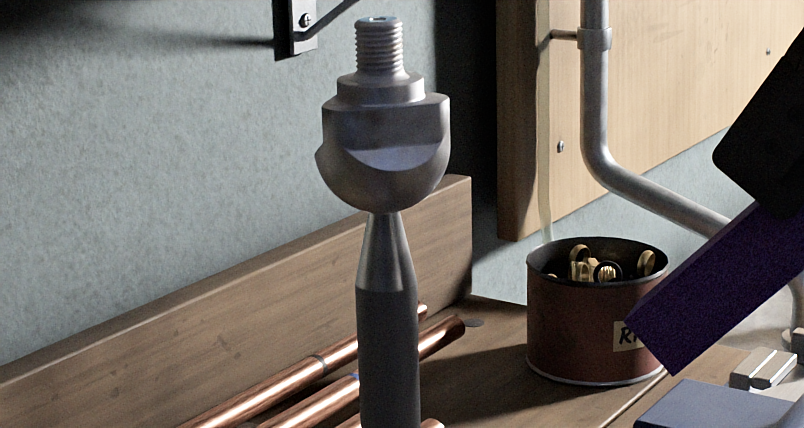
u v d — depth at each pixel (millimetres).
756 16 1384
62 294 708
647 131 1193
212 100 783
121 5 713
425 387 851
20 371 662
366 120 334
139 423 732
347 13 877
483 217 1057
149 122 743
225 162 800
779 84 404
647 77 1178
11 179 668
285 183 850
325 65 866
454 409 819
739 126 412
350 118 333
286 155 847
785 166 398
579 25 1058
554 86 1038
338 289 868
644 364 846
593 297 825
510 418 805
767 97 406
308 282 841
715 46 1300
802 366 807
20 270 681
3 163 662
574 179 1088
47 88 679
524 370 872
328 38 864
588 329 832
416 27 944
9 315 679
